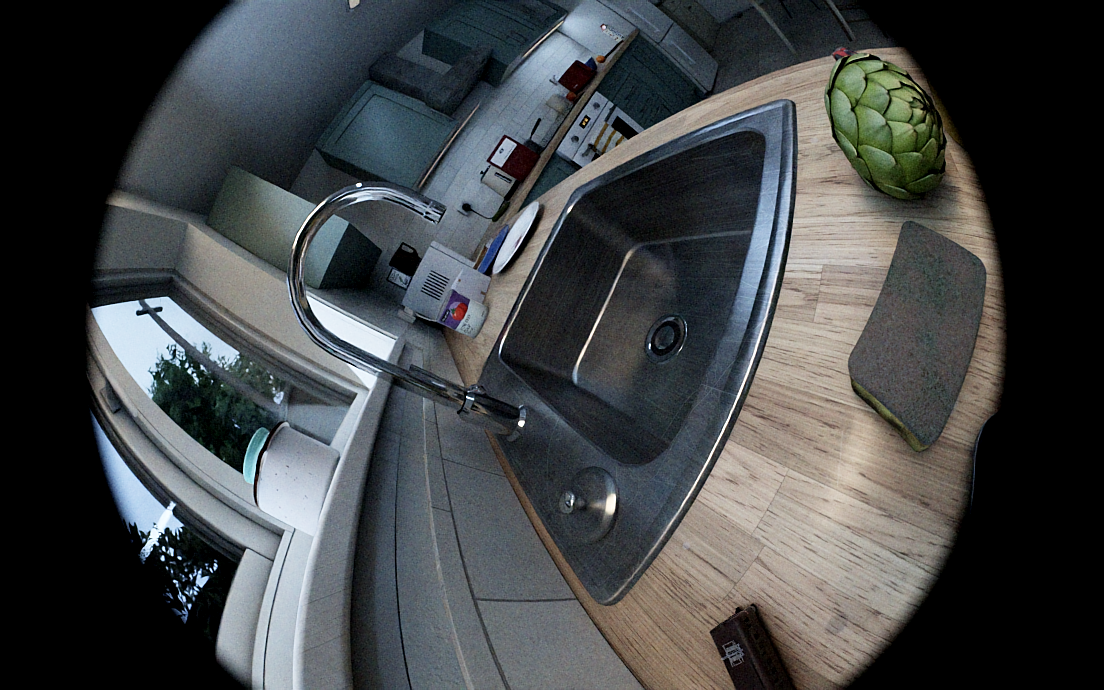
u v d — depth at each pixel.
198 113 0.289
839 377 0.110
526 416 0.384
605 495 0.213
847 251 0.120
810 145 0.155
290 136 1.079
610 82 1.603
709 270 0.446
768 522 0.111
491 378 0.573
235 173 0.605
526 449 0.355
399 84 1.498
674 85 1.797
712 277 0.435
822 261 0.137
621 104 1.661
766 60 1.300
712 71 1.832
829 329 0.124
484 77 1.746
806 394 0.126
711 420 0.174
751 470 0.137
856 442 0.087
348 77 1.201
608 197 0.551
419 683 0.068
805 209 0.156
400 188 0.294
